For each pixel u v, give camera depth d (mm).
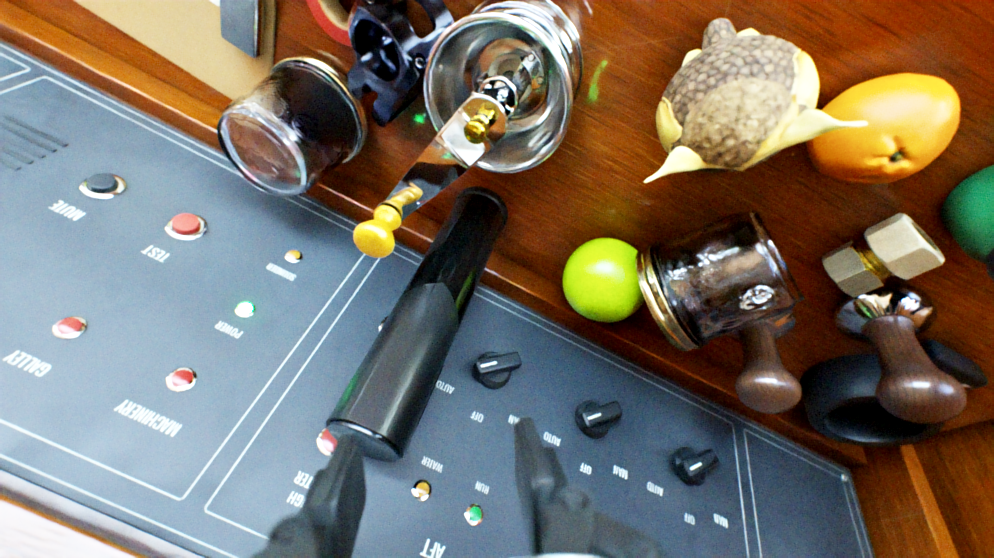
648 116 275
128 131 355
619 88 268
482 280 401
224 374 273
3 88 337
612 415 338
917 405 259
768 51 195
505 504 288
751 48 199
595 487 318
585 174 319
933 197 257
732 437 396
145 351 264
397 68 280
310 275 337
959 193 244
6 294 256
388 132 347
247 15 294
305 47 316
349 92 320
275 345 295
